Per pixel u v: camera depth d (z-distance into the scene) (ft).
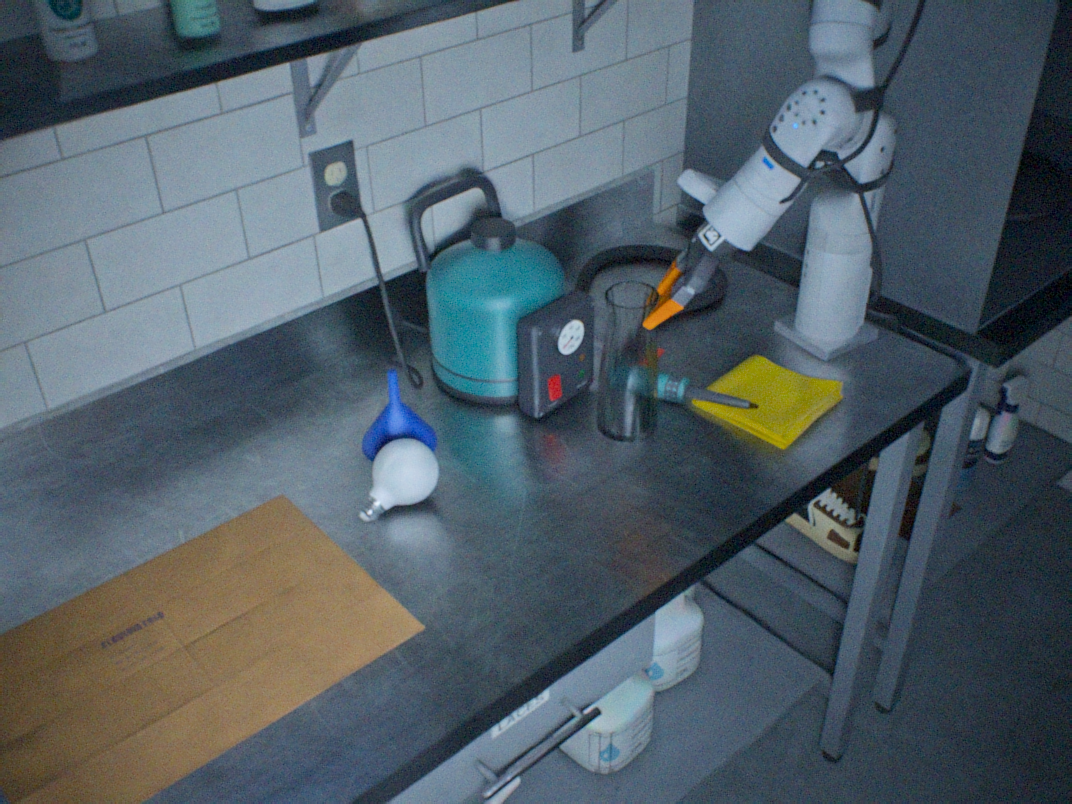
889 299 5.790
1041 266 6.001
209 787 3.464
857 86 4.057
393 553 4.299
